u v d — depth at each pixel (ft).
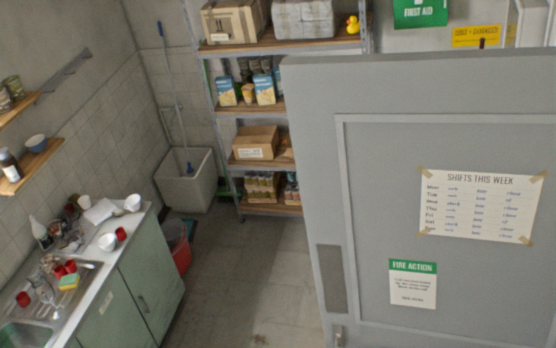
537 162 3.609
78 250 8.699
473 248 4.303
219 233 12.639
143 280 9.248
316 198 4.536
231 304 10.786
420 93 3.570
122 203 9.537
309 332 9.847
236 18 9.540
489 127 3.561
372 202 4.350
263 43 9.654
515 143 3.572
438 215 4.201
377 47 10.369
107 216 9.236
